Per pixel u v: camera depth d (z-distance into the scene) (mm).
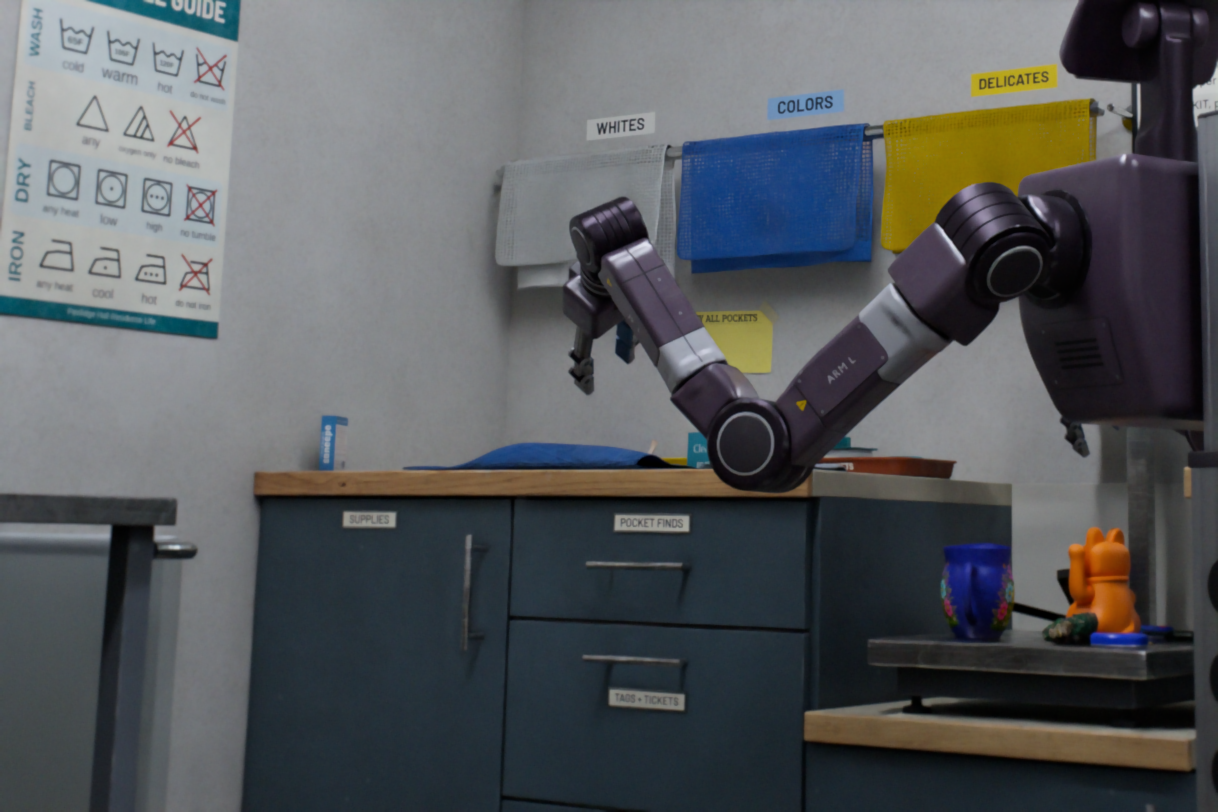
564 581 3017
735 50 3763
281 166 3490
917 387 3441
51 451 3057
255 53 3463
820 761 2736
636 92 3873
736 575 2857
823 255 3481
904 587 2993
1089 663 2580
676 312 2259
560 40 3997
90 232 3145
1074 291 2138
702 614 2876
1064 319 2157
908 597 3000
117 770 2296
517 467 3170
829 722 2718
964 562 2791
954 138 3392
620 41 3915
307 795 3221
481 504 3127
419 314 3739
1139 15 2255
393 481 3207
